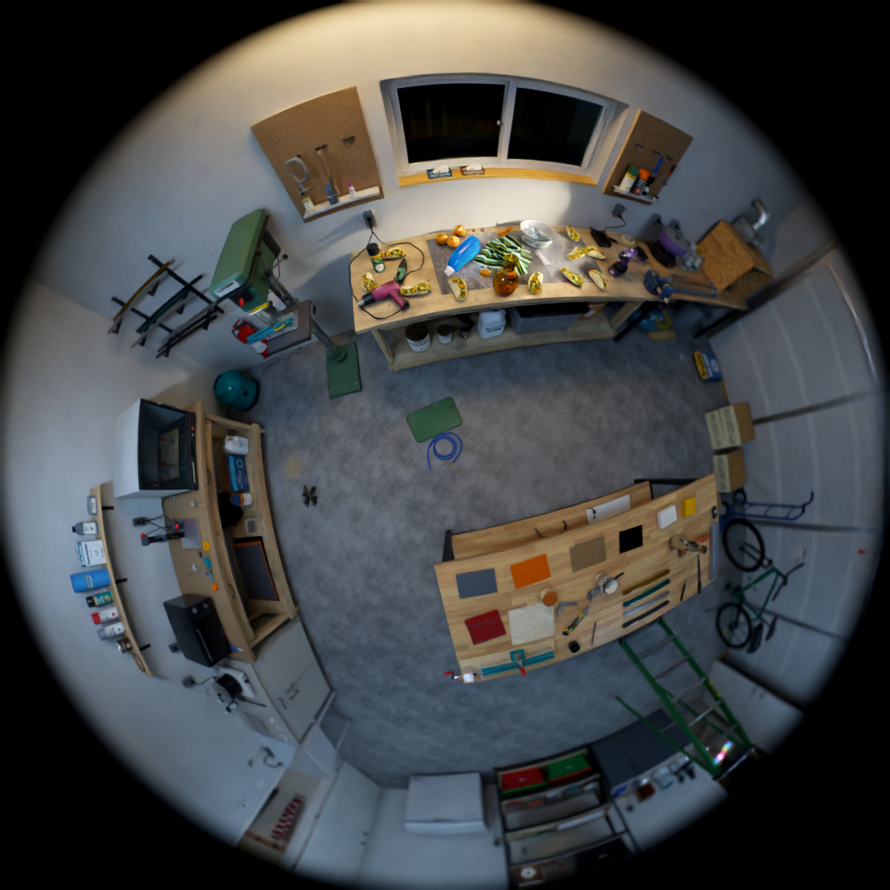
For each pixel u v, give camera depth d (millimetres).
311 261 1297
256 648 1314
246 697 1039
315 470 2091
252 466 1896
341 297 1744
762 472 1541
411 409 2110
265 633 1408
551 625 1063
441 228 1291
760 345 1301
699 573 1020
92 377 657
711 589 1754
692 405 2004
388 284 1183
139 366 1089
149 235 501
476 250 1184
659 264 1263
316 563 2005
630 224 1186
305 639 1796
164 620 900
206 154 335
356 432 2110
